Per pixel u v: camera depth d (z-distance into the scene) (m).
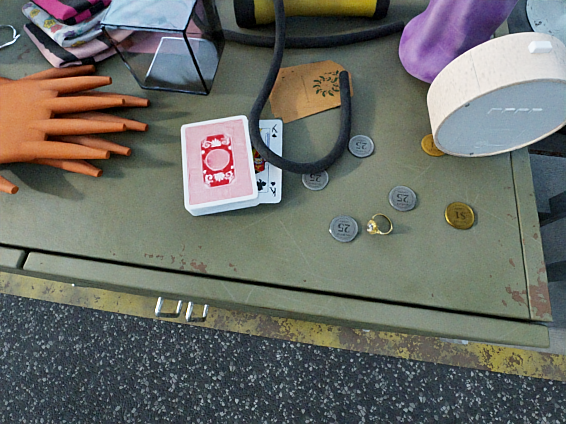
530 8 0.668
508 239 0.255
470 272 0.247
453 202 0.269
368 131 0.297
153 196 0.280
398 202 0.268
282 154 0.291
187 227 0.268
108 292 1.097
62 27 0.334
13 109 0.286
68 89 0.298
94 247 0.264
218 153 0.274
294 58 0.333
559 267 0.645
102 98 0.291
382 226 0.263
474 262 0.249
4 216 0.277
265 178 0.273
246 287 0.251
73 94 0.309
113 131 0.283
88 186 0.285
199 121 0.308
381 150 0.289
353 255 0.255
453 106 0.223
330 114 0.306
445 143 0.266
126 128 0.299
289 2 0.323
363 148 0.289
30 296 1.100
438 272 0.248
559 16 0.699
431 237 0.258
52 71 0.321
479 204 0.267
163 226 0.269
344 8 0.329
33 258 0.265
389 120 0.301
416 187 0.275
